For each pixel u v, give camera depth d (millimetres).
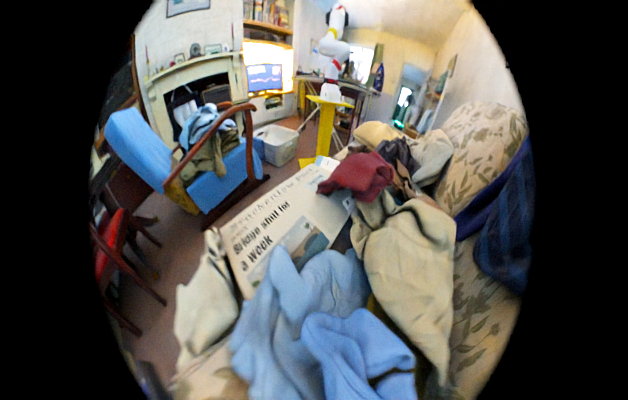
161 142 417
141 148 196
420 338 62
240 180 832
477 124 141
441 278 91
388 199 202
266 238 182
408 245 133
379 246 135
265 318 110
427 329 64
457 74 516
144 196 685
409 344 91
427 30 839
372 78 2897
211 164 590
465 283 98
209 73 879
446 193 259
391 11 997
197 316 104
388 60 2327
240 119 1598
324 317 105
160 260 446
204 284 129
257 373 58
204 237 660
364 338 79
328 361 68
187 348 77
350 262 159
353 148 464
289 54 1822
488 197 78
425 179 367
